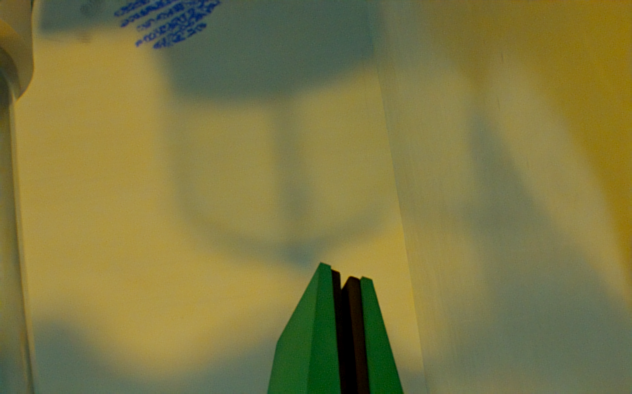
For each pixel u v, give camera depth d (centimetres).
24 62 26.2
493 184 38.4
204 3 110.9
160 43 110.5
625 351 21.5
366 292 13.6
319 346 11.9
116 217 107.5
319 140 107.5
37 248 107.5
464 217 49.4
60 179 108.6
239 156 107.8
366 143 107.2
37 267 107.1
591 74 21.3
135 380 104.5
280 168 107.3
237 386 103.8
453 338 64.4
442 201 59.3
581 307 25.7
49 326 106.0
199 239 106.6
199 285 105.8
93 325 105.7
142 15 111.1
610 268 22.1
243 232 106.4
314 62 109.0
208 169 107.8
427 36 53.5
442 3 44.9
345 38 109.2
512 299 37.5
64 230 107.6
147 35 110.7
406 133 80.0
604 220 22.1
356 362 12.2
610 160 20.9
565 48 23.3
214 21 110.5
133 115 109.3
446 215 58.1
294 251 105.7
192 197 107.4
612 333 22.6
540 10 25.3
